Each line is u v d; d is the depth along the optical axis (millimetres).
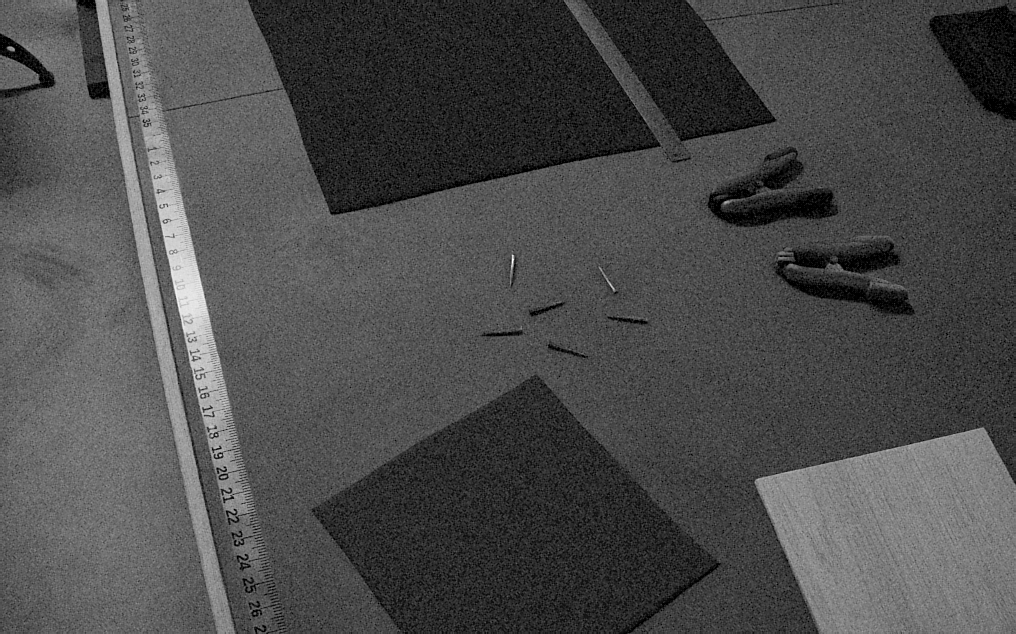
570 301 1330
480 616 1089
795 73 1610
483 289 1333
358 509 1150
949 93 1612
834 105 1574
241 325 1281
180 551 1975
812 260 1387
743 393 1266
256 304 1300
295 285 1320
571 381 1263
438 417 1224
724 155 1495
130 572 1944
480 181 1438
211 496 1150
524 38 1615
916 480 1200
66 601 1901
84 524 1992
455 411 1230
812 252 1376
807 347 1311
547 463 1197
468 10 1647
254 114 1490
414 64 1566
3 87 2669
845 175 1489
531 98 1537
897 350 1316
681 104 1549
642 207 1428
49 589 1912
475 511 1158
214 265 1331
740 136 1520
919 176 1499
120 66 1536
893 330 1334
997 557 1148
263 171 1428
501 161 1460
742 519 1170
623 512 1167
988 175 1511
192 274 1321
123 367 2201
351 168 1437
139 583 1933
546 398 1245
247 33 1590
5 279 2314
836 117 1559
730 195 1451
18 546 1956
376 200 1406
